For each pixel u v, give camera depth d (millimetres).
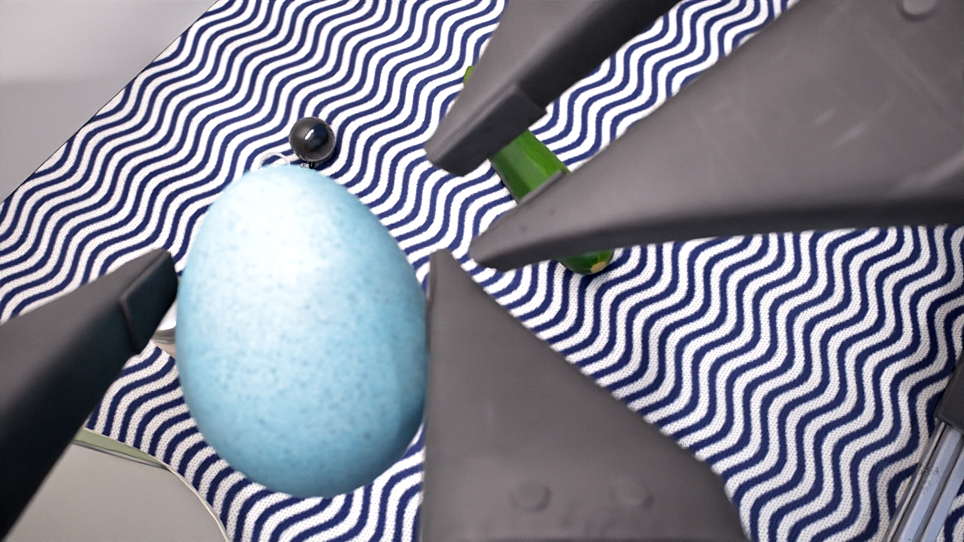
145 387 461
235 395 124
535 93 123
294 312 122
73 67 496
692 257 491
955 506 429
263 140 530
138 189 515
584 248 113
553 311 478
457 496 77
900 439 444
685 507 75
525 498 75
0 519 88
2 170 496
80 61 499
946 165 76
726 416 451
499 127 126
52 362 102
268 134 531
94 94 527
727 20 568
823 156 84
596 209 104
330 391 125
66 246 499
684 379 460
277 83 549
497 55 121
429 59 556
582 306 479
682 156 96
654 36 563
